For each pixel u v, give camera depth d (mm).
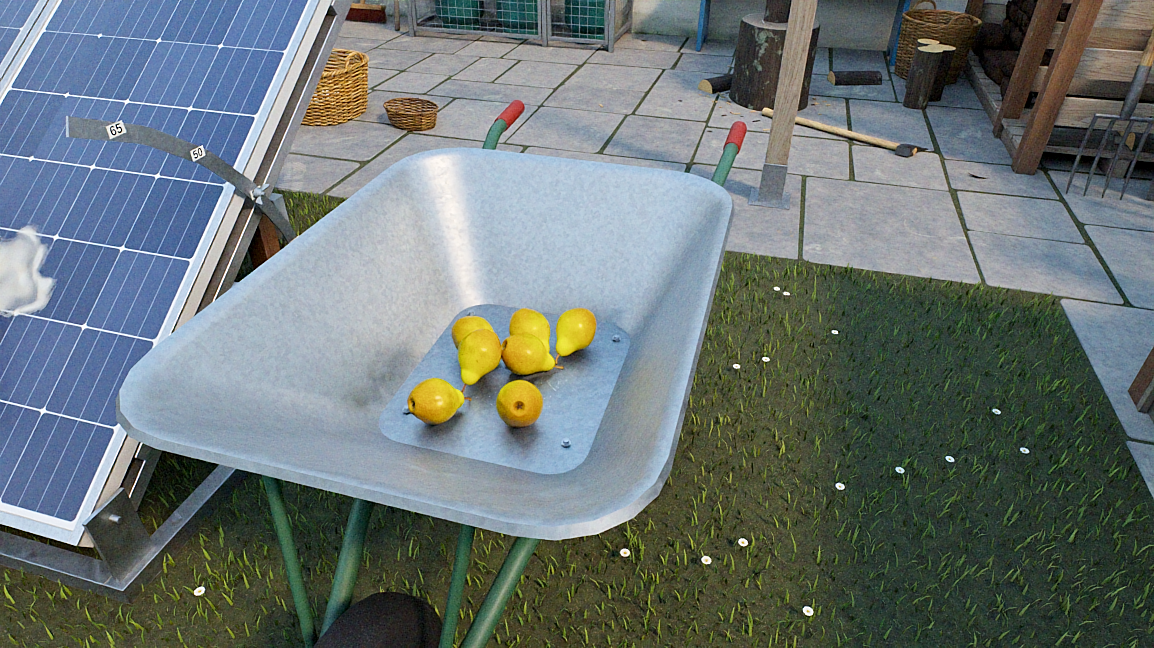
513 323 1222
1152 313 1966
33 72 1541
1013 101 2988
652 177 1281
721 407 1643
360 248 1163
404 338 1214
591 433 1083
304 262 1052
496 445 1061
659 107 3401
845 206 2516
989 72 3516
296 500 1412
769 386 1704
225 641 1167
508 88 3641
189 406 821
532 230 1345
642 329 1265
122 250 1328
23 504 1172
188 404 823
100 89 1490
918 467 1491
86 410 1217
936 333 1873
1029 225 2400
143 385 795
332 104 3113
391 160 2849
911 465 1495
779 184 2481
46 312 1305
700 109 3379
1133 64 2468
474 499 683
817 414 1625
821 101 3485
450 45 4355
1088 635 1181
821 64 4033
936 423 1602
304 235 1074
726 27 4463
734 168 2794
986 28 3732
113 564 1190
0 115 1510
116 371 1236
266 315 974
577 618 1203
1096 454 1509
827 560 1280
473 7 4491
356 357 1106
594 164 1309
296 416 962
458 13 4474
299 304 1028
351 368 1092
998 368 1766
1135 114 2547
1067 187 2596
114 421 1201
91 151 1431
